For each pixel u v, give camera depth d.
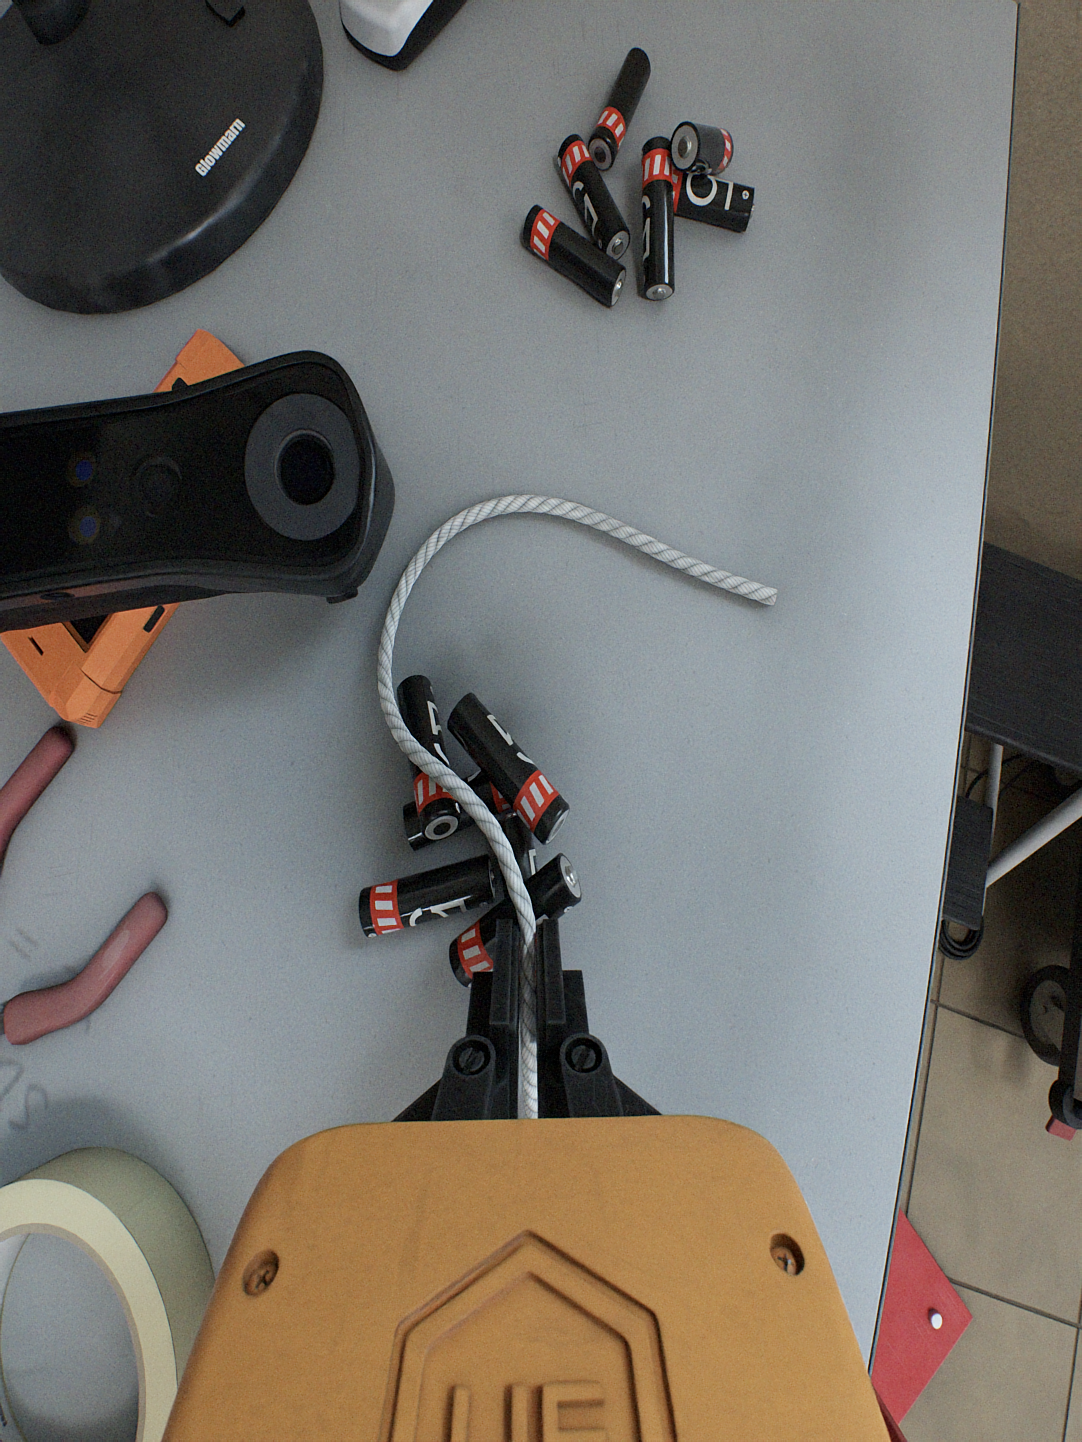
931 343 0.243
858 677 0.220
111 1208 0.174
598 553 0.231
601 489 0.235
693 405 0.240
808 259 0.251
